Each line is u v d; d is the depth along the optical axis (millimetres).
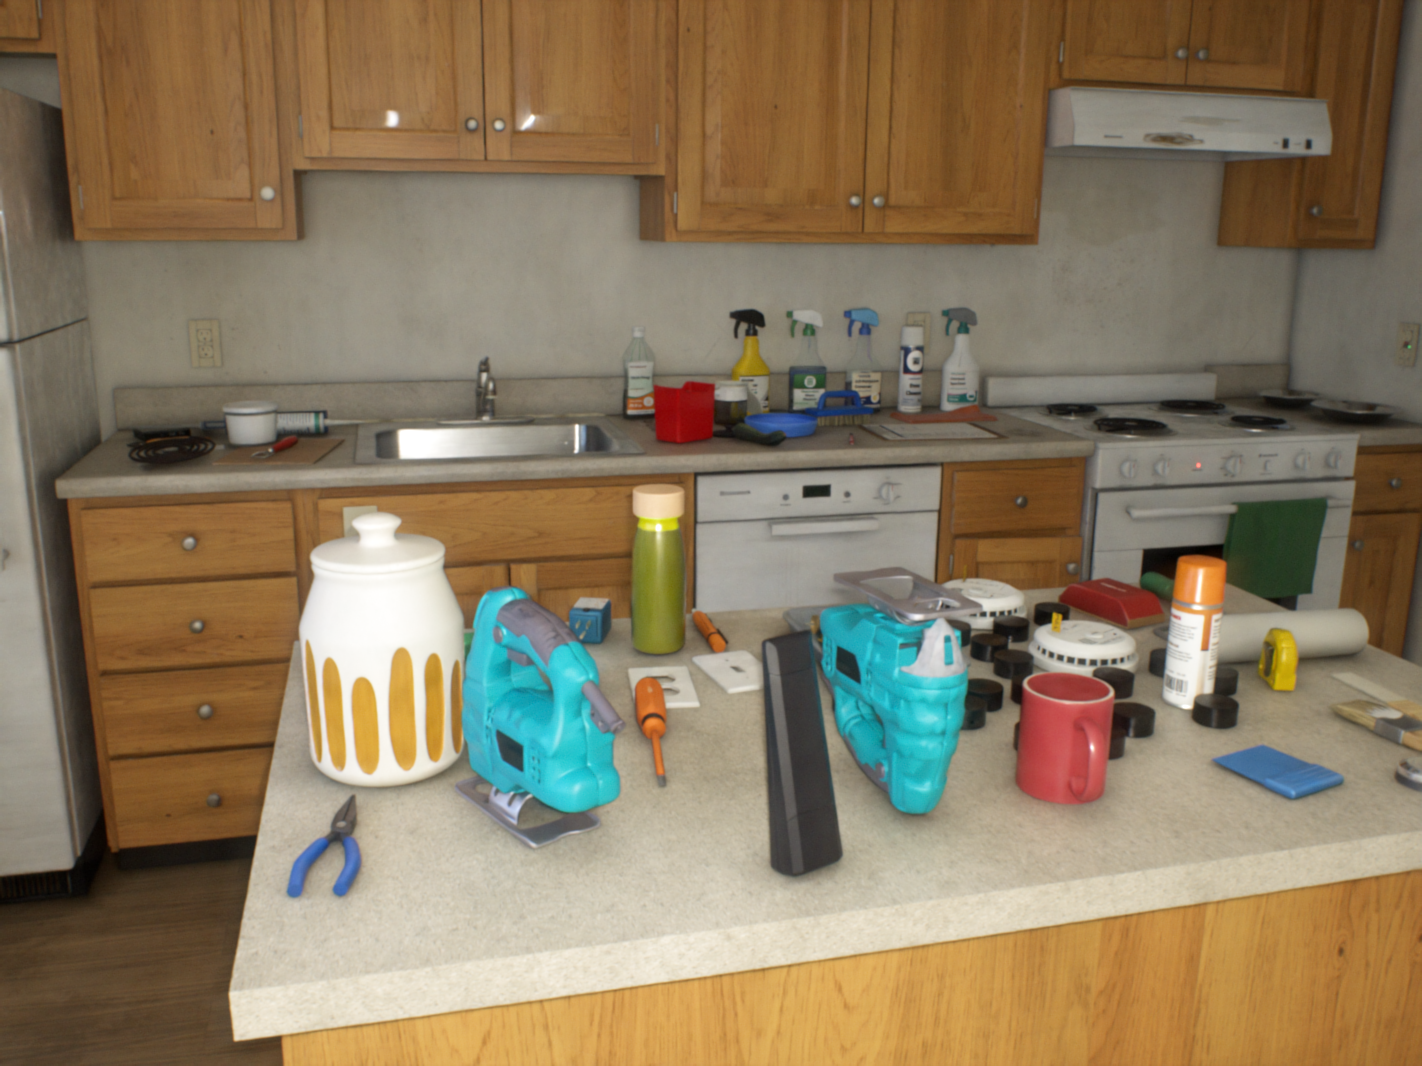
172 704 2617
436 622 1120
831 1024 1068
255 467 2592
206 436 2956
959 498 2970
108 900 2646
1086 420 3335
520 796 1070
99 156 2610
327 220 3057
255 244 3028
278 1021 842
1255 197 3516
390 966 861
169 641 2585
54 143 2674
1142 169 3574
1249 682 1418
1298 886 1047
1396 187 3391
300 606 2657
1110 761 1206
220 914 2601
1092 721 1080
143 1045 2179
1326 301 3674
